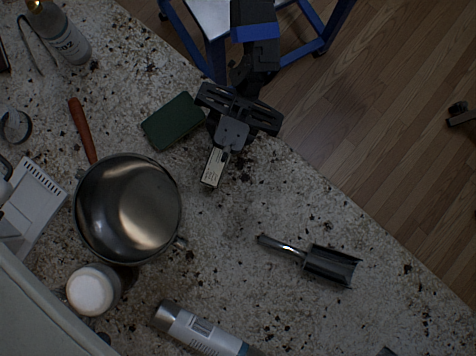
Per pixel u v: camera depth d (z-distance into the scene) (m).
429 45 1.961
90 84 1.010
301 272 0.981
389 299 0.976
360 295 0.977
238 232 0.987
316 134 1.930
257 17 0.722
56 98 1.008
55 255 0.983
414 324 0.972
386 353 1.177
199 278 0.980
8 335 0.491
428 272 0.983
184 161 0.998
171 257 0.983
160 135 0.976
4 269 0.493
